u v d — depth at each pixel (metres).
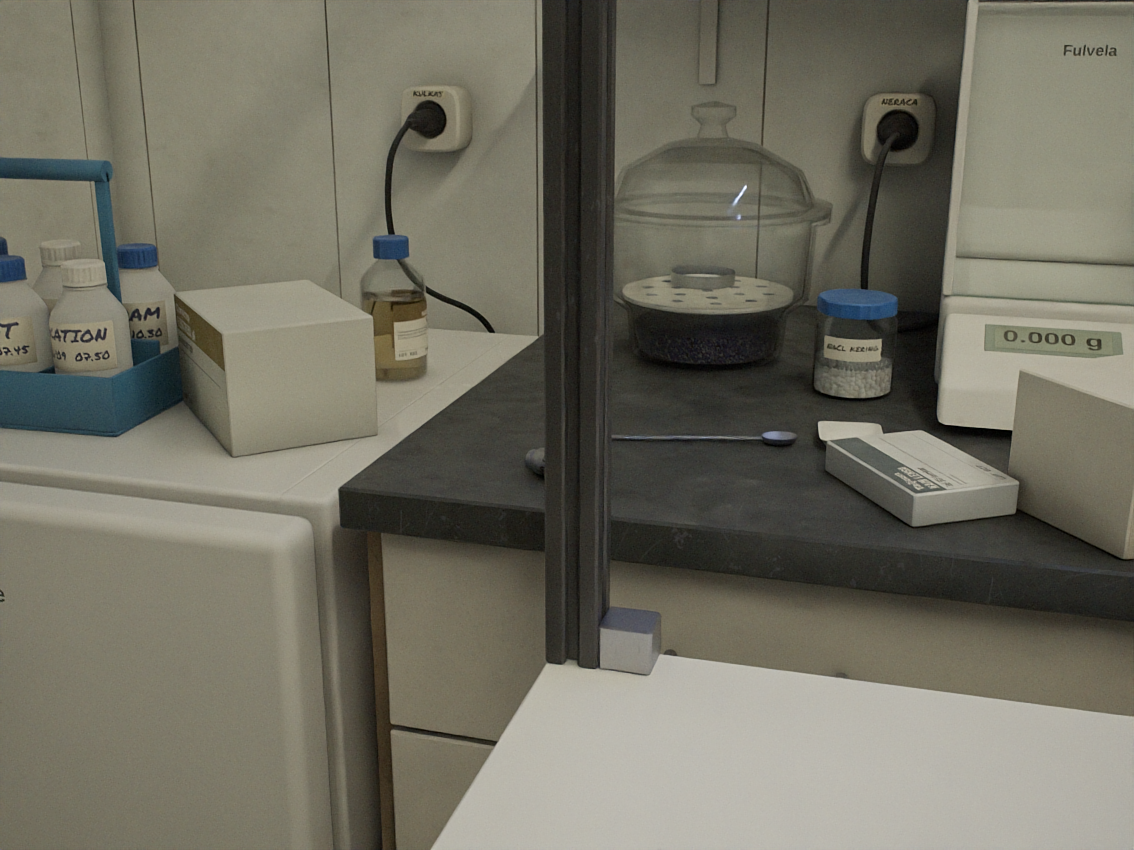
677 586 0.821
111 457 0.996
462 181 1.460
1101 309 0.993
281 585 0.862
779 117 1.339
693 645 0.830
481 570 0.859
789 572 0.774
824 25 1.301
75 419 1.047
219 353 0.981
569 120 0.628
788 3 1.305
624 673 0.703
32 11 1.421
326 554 0.920
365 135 1.477
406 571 0.876
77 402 1.042
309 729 0.910
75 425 1.049
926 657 0.787
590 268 0.640
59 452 1.008
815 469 0.881
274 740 0.899
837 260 1.365
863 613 0.790
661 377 1.106
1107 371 0.784
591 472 0.672
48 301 1.124
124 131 1.565
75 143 1.510
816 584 0.773
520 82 1.407
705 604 0.819
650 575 0.824
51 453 1.005
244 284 1.579
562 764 0.617
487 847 0.556
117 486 0.954
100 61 1.541
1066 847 0.556
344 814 0.985
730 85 1.344
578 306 0.655
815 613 0.799
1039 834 0.565
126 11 1.518
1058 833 0.565
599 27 0.605
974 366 0.969
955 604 0.772
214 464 0.981
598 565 0.689
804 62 1.317
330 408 1.022
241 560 0.862
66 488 0.969
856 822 0.573
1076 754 0.626
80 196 1.527
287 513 0.918
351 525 0.853
